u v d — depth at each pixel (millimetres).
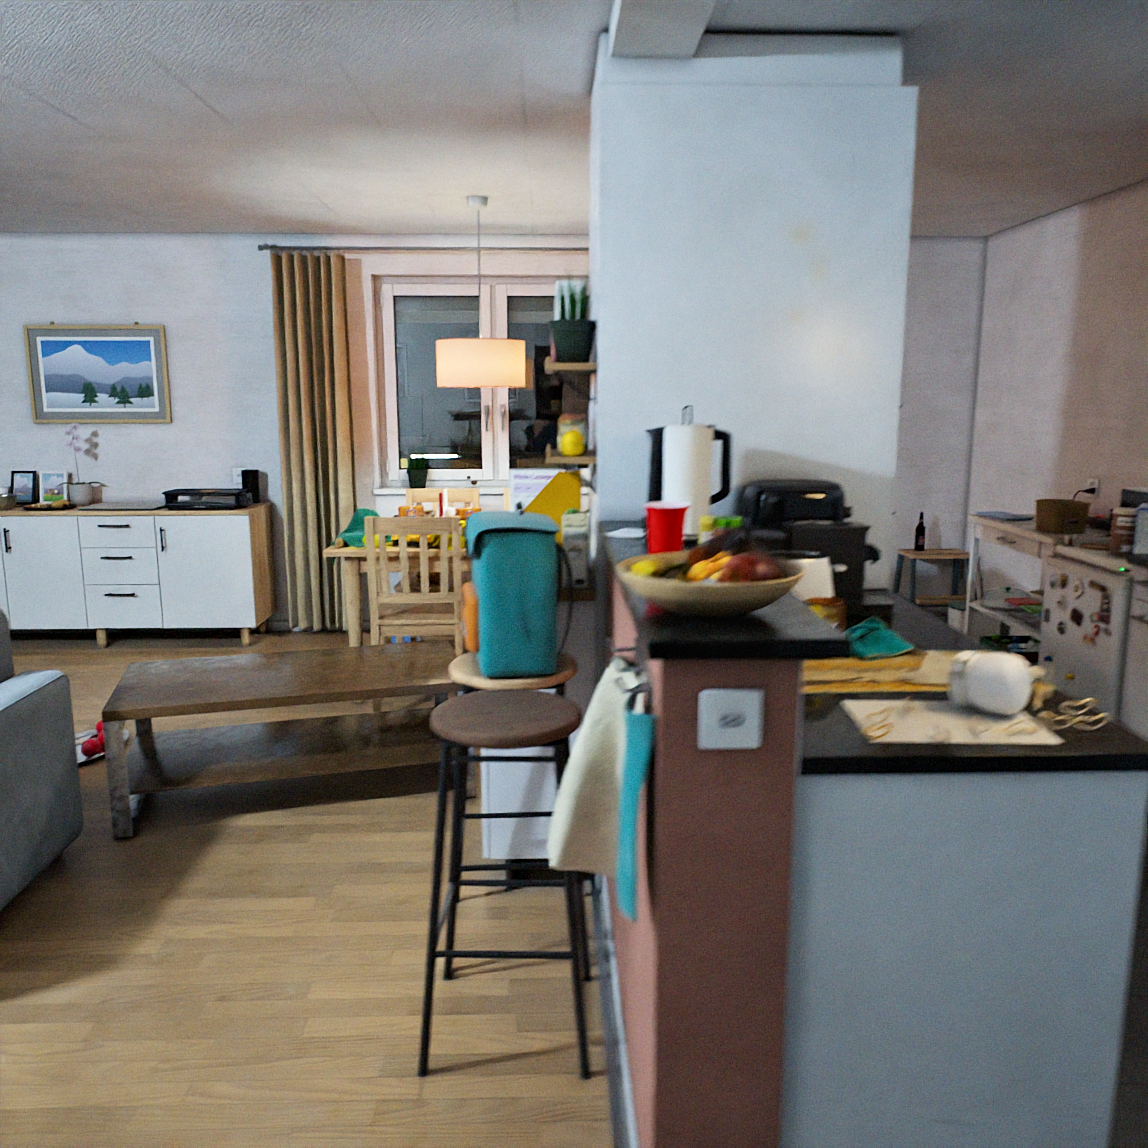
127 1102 2010
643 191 2506
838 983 1556
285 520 5657
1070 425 4802
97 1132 1929
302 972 2461
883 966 1553
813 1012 1564
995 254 5592
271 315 5654
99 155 3738
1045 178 4148
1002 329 5512
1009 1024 1579
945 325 5784
